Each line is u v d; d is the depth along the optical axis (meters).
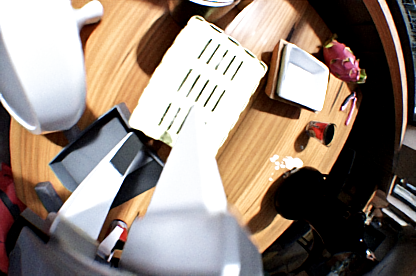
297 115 0.285
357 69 0.188
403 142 0.342
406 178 0.409
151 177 0.239
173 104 0.133
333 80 0.292
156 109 0.130
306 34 0.242
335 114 0.323
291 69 0.226
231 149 0.266
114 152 0.080
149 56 0.193
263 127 0.271
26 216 0.258
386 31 0.127
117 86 0.192
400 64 0.156
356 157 1.035
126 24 0.168
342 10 0.209
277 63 0.205
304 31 0.239
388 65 0.193
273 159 0.297
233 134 0.259
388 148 0.487
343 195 2.113
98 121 0.184
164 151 0.237
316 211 0.223
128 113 0.196
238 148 0.269
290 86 0.237
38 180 0.178
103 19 0.154
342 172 0.464
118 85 0.192
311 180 0.263
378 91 0.327
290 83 0.235
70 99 0.081
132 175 0.226
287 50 0.190
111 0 0.147
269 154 0.292
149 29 0.181
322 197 0.235
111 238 0.179
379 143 0.549
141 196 0.248
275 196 0.303
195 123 0.061
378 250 2.688
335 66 0.223
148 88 0.124
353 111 0.351
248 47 0.224
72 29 0.052
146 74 0.199
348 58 0.194
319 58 0.265
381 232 3.192
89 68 0.171
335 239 0.154
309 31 0.241
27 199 0.170
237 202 0.307
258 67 0.143
